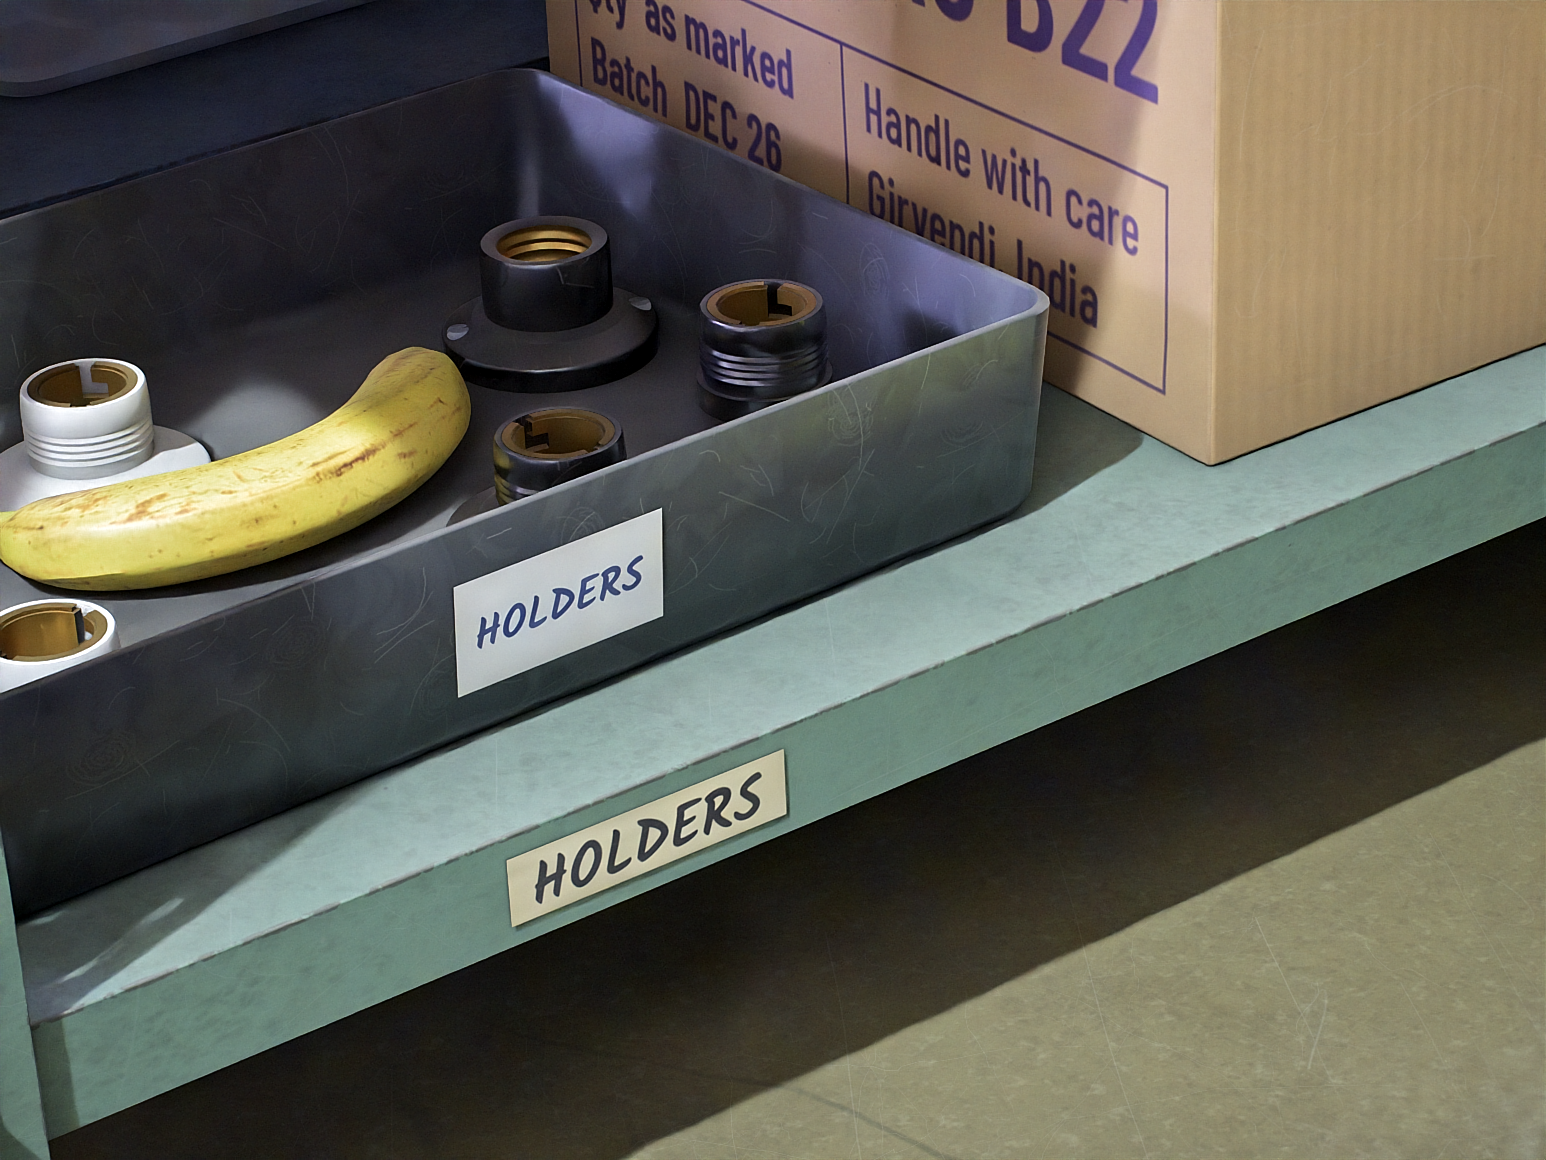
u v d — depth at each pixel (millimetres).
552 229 1131
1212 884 1097
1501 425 1072
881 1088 1018
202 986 867
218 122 1312
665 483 946
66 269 1100
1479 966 1056
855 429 980
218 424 1095
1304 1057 1022
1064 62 1055
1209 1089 1012
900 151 1132
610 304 1121
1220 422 1050
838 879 1107
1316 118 1028
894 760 971
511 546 923
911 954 1072
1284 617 1039
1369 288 1064
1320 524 1034
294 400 1107
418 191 1166
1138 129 1038
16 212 1254
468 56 1358
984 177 1102
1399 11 1031
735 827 946
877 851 1120
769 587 984
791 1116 1008
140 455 1044
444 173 1170
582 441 1018
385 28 1386
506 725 949
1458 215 1073
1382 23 1029
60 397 1054
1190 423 1056
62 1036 849
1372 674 1198
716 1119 1009
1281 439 1067
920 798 1144
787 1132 1002
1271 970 1059
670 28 1216
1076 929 1080
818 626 987
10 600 1008
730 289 1049
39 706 855
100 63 1366
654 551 953
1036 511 1038
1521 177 1082
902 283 1058
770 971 1068
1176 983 1055
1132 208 1050
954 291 1041
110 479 1038
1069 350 1093
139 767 879
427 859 897
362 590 899
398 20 1393
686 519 955
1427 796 1134
